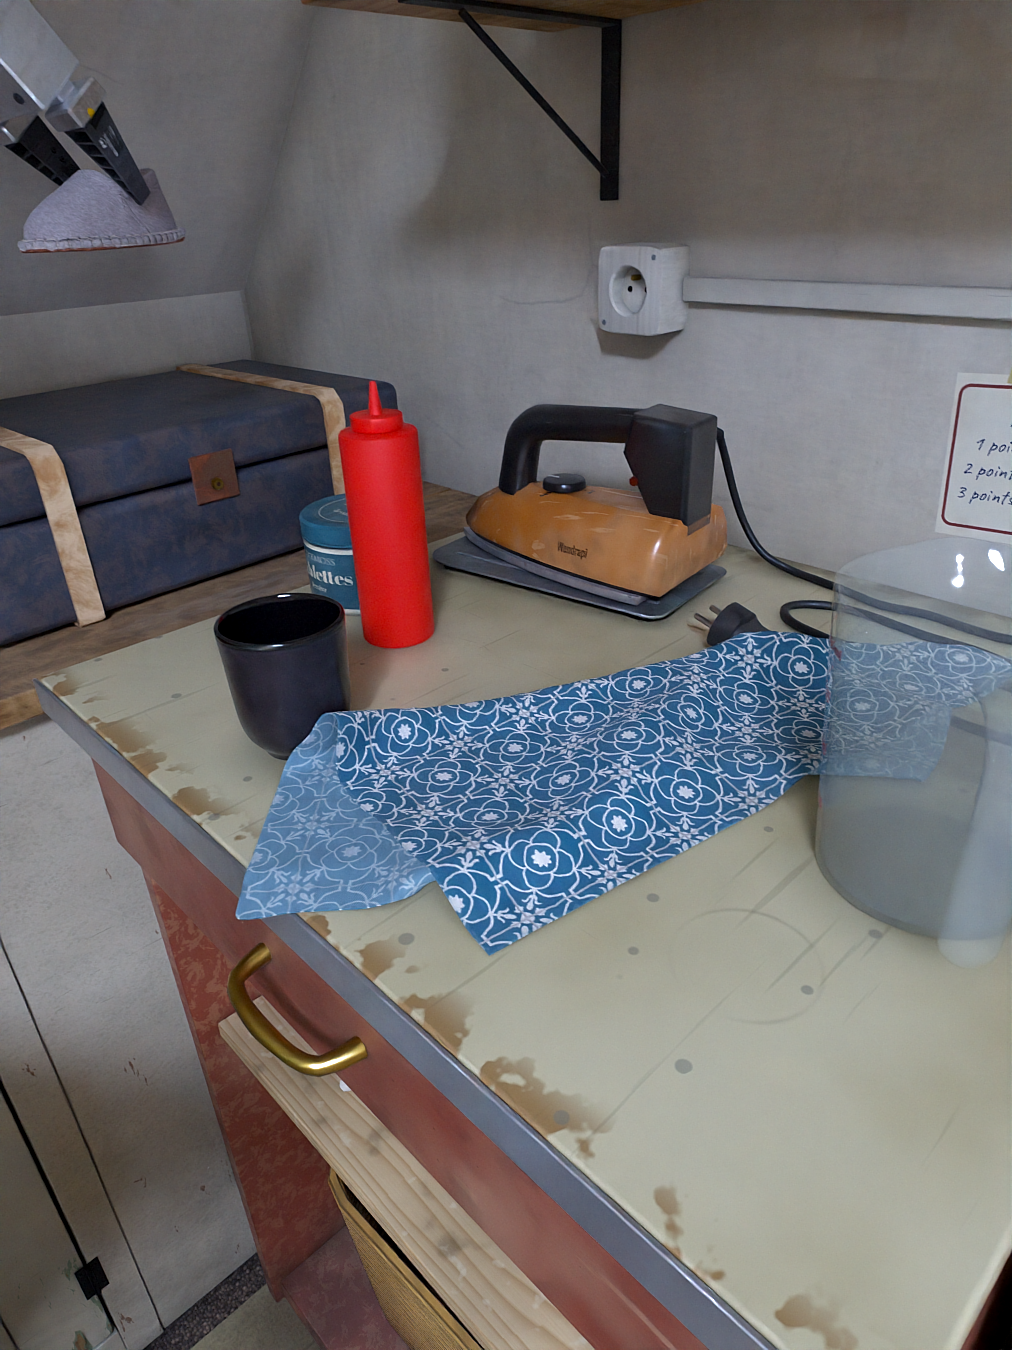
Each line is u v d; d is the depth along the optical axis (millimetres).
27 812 733
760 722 556
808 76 650
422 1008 374
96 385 986
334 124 1035
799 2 637
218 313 1287
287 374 1002
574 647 664
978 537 679
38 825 743
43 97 528
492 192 902
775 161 689
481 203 917
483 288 958
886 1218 291
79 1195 895
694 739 530
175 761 548
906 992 372
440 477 1127
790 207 693
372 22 936
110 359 1206
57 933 787
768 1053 348
